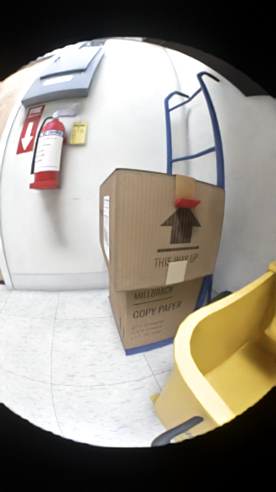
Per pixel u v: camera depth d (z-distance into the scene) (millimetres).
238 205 424
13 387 111
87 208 621
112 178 250
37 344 342
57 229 607
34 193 531
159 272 294
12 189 487
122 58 306
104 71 363
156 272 291
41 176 424
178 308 391
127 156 598
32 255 601
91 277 711
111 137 551
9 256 562
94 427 82
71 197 587
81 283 706
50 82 258
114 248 255
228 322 141
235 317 145
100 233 524
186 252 299
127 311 339
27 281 620
